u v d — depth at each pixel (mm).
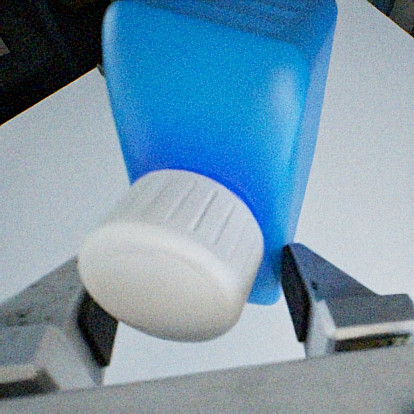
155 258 61
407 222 413
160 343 305
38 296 69
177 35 67
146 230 58
